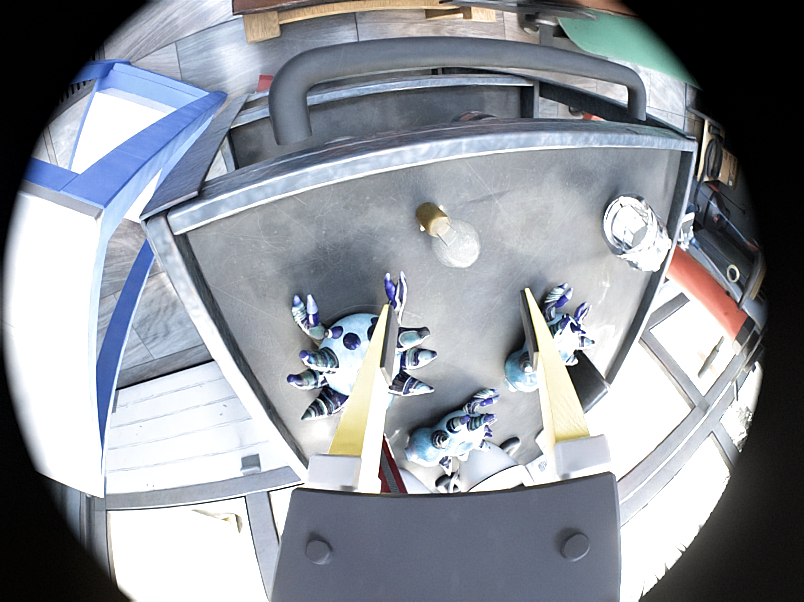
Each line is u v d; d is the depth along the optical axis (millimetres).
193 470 912
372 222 201
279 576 59
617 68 190
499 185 211
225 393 1140
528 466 625
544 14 446
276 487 876
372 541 63
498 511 61
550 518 56
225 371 209
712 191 1362
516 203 224
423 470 449
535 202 229
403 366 229
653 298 364
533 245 254
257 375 245
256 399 235
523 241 248
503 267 258
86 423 203
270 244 189
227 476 901
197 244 172
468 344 301
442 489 495
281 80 152
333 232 197
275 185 152
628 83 202
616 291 344
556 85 380
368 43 153
